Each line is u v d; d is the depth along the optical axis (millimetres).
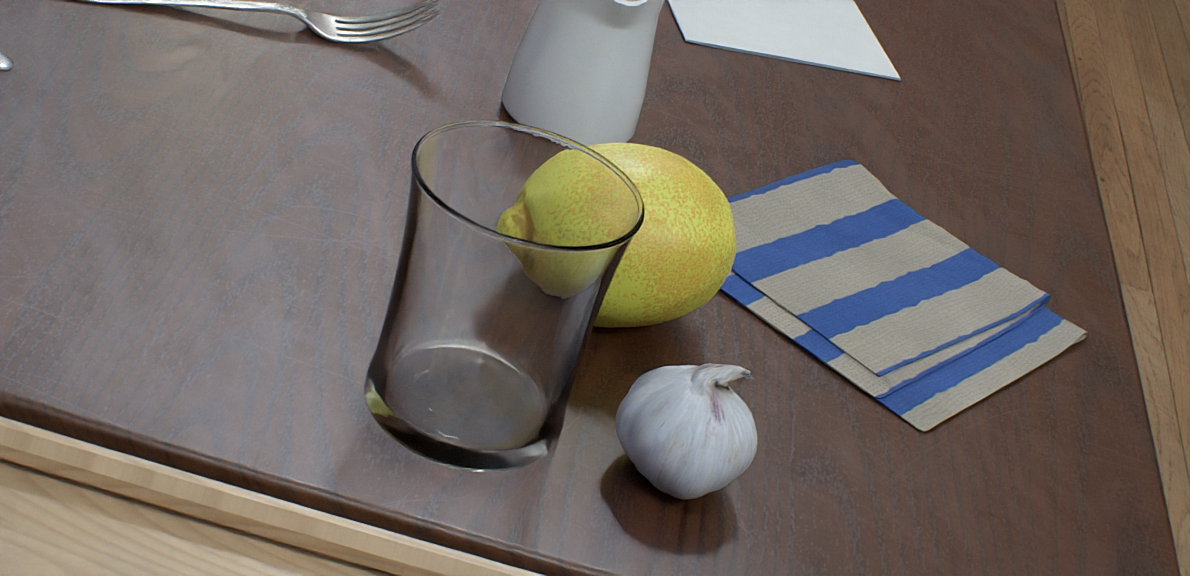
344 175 888
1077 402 893
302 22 999
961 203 1026
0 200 801
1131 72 3366
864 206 979
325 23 997
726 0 1156
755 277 900
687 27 1110
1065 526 810
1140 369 2528
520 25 1061
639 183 804
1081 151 1121
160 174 849
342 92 950
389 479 722
